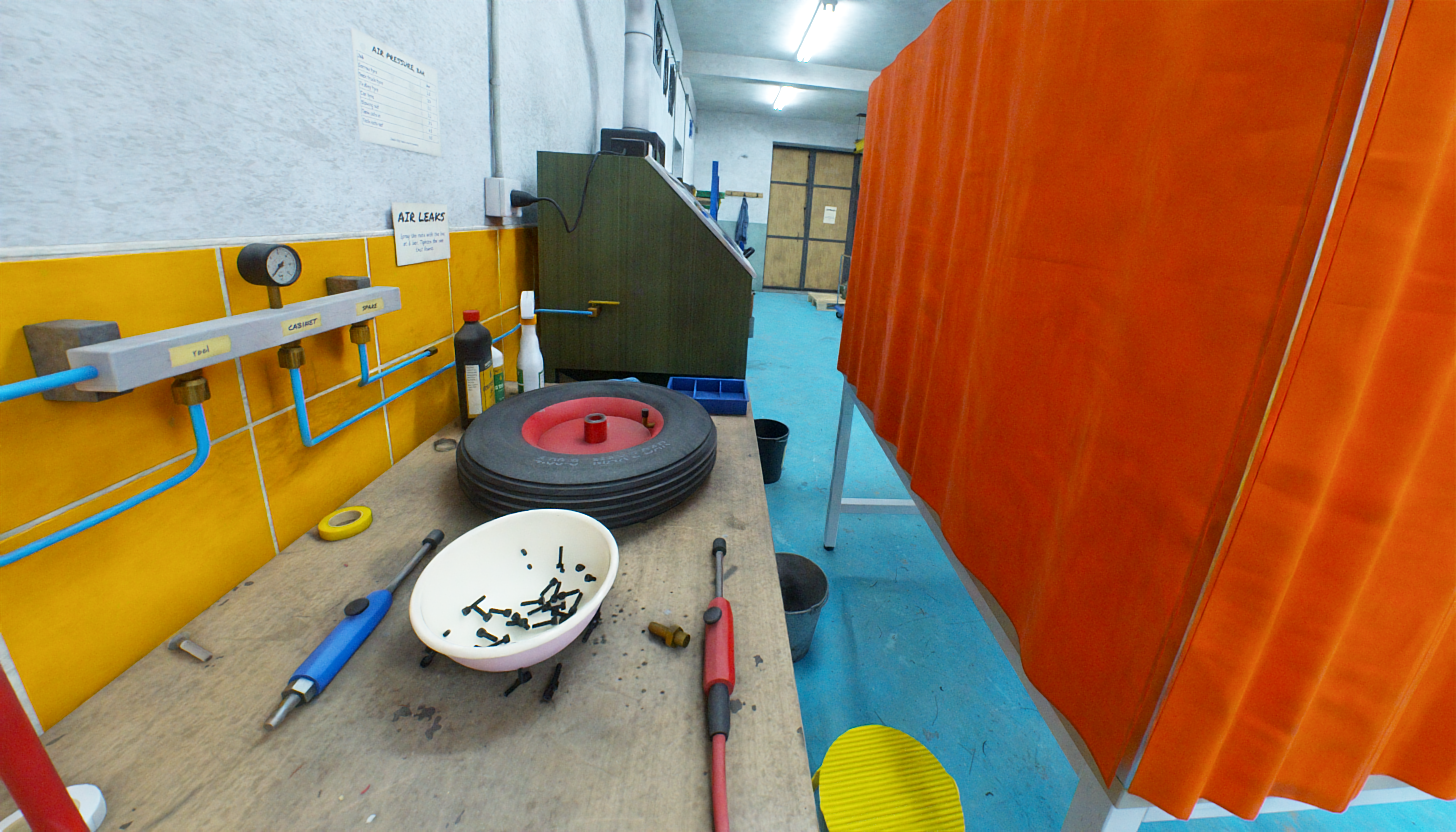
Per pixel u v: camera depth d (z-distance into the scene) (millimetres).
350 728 334
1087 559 452
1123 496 420
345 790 297
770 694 393
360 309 546
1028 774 1054
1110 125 470
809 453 2599
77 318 336
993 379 648
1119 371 432
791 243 8536
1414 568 337
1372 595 348
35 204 314
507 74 1045
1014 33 654
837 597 1580
